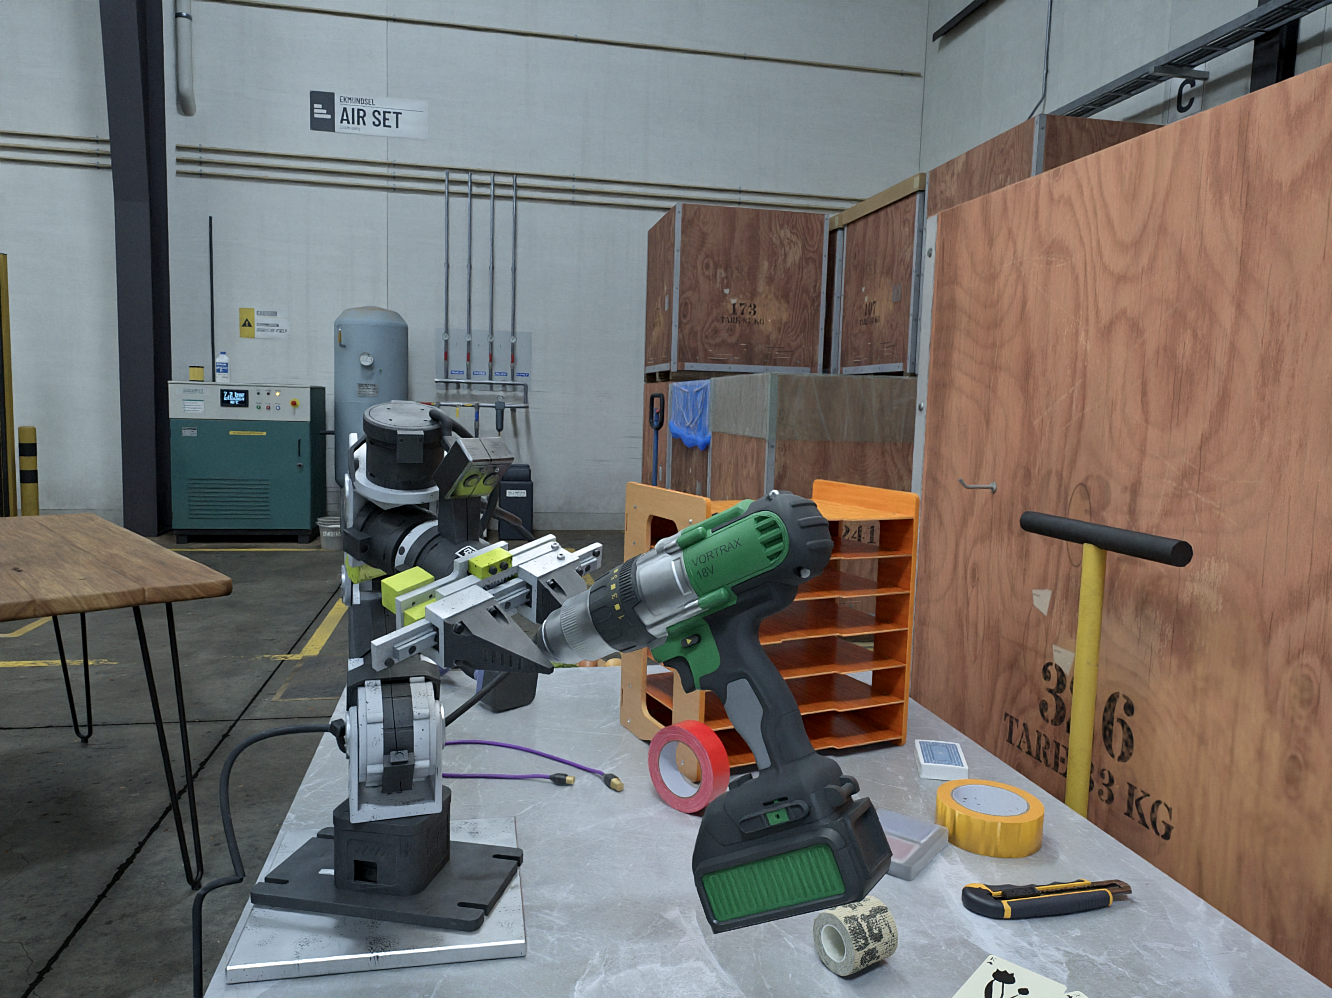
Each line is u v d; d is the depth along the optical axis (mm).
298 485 7143
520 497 7661
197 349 7679
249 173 7620
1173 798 1119
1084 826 1032
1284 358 975
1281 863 974
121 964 1894
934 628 1673
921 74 8637
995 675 1485
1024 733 1409
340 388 7348
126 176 7039
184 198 7546
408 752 784
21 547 2406
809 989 728
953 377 1616
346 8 7635
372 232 7849
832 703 1224
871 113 8582
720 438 5445
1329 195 927
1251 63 4960
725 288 7068
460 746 1212
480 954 751
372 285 7892
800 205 8504
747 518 530
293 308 7789
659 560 559
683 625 557
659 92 8191
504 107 7952
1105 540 1116
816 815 503
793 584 532
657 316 7631
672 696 1233
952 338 1620
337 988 713
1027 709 1402
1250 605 1014
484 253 8042
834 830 497
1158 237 1149
